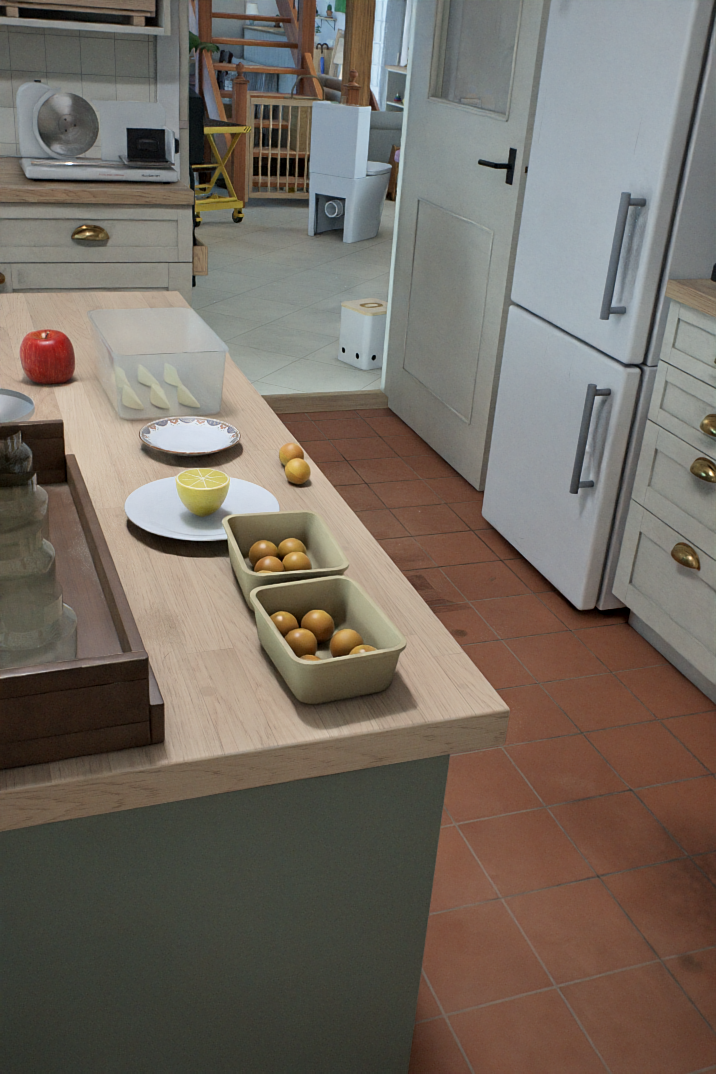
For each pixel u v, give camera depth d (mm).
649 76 2325
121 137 3142
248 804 866
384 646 911
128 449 1333
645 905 1938
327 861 924
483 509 3272
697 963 1826
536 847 2052
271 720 852
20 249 2972
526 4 2990
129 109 3116
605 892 1959
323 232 7405
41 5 3022
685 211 2374
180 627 967
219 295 5656
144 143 3042
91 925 867
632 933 1876
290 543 1062
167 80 3449
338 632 921
